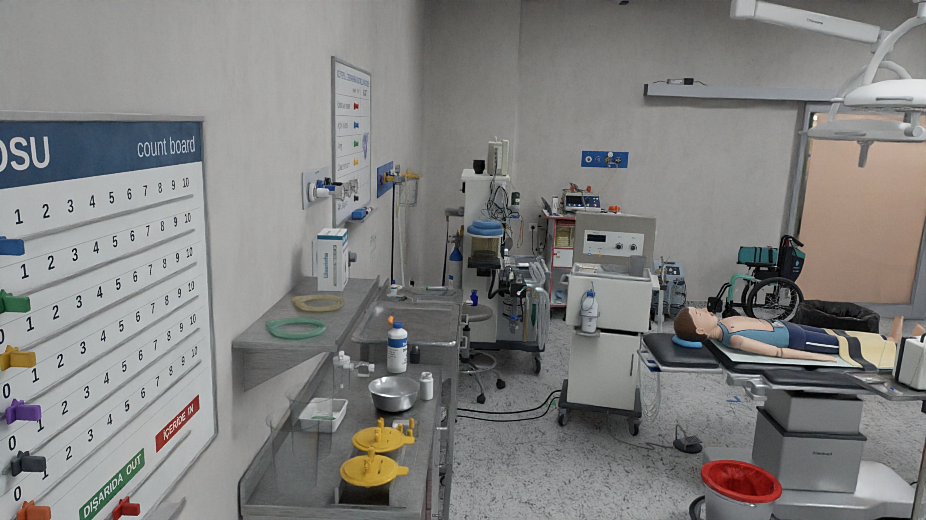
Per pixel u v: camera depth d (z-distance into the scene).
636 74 6.420
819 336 3.154
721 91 6.300
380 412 2.148
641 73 6.417
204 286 1.330
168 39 1.170
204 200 1.310
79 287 0.911
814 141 6.452
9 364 0.767
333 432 2.002
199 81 1.304
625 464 3.679
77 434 0.921
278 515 1.622
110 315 0.991
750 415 4.373
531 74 6.449
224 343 1.488
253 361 1.595
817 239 6.647
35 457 0.795
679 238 6.738
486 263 4.564
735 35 6.321
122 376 1.032
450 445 3.479
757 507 2.736
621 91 6.457
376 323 2.952
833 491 3.239
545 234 6.770
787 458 3.209
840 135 3.273
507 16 6.118
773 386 2.862
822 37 6.302
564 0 6.301
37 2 0.828
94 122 0.931
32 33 0.820
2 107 0.774
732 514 2.773
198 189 1.283
